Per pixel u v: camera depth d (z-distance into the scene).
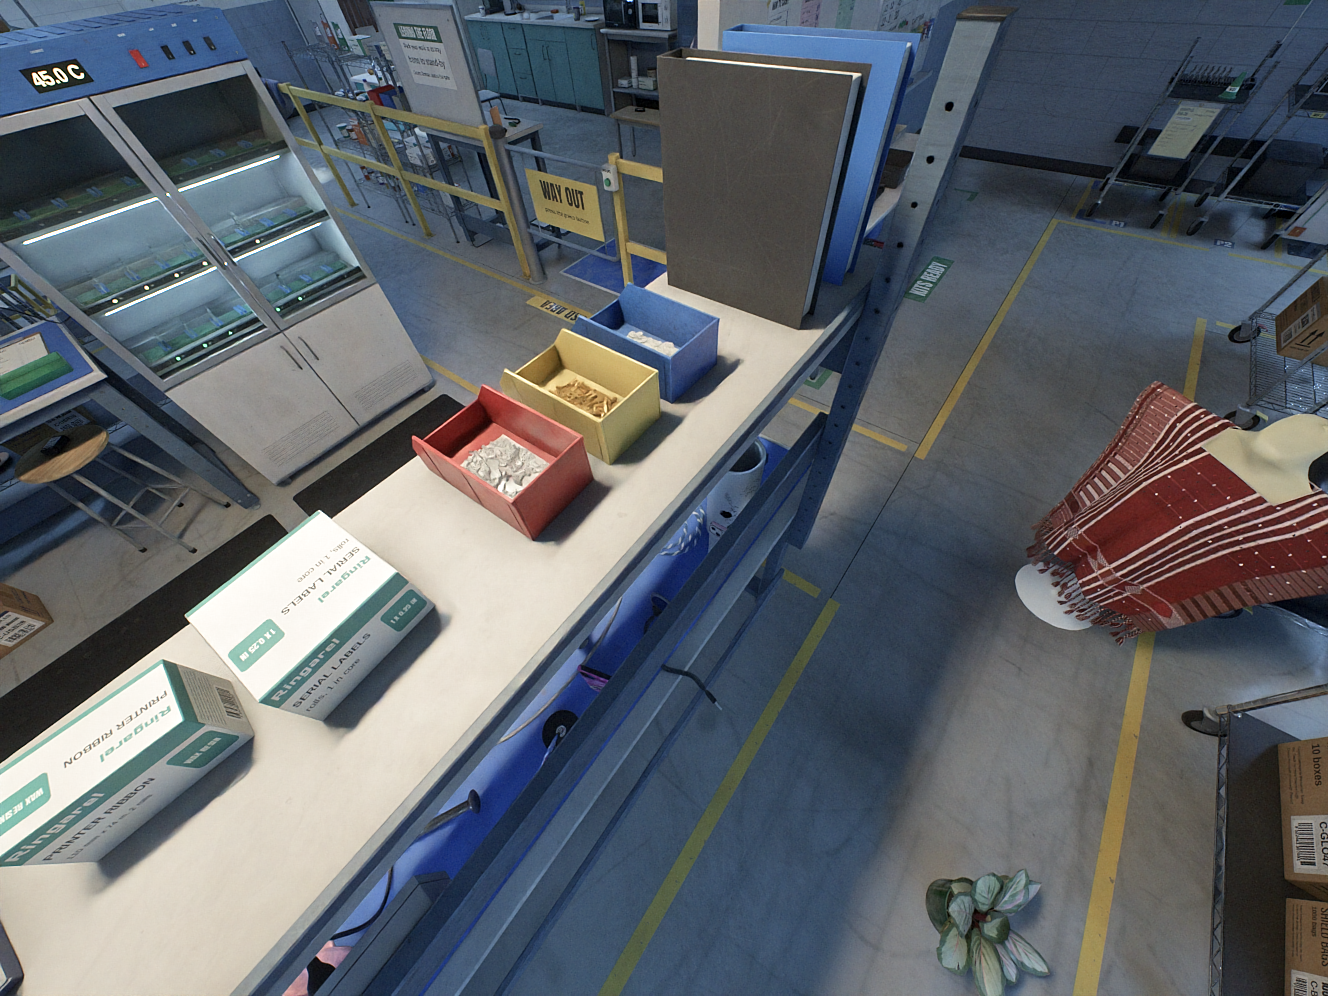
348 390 2.572
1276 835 1.295
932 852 1.474
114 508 2.582
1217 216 3.718
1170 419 1.421
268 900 0.334
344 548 0.423
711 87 0.550
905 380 2.798
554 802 0.649
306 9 6.573
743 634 1.671
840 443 0.953
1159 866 1.420
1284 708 1.650
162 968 0.315
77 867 0.353
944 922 1.291
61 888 0.346
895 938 1.363
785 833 1.527
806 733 1.698
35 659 2.067
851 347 0.792
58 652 2.081
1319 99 2.984
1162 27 3.536
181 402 2.032
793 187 0.568
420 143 3.980
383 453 2.693
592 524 0.512
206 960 0.316
